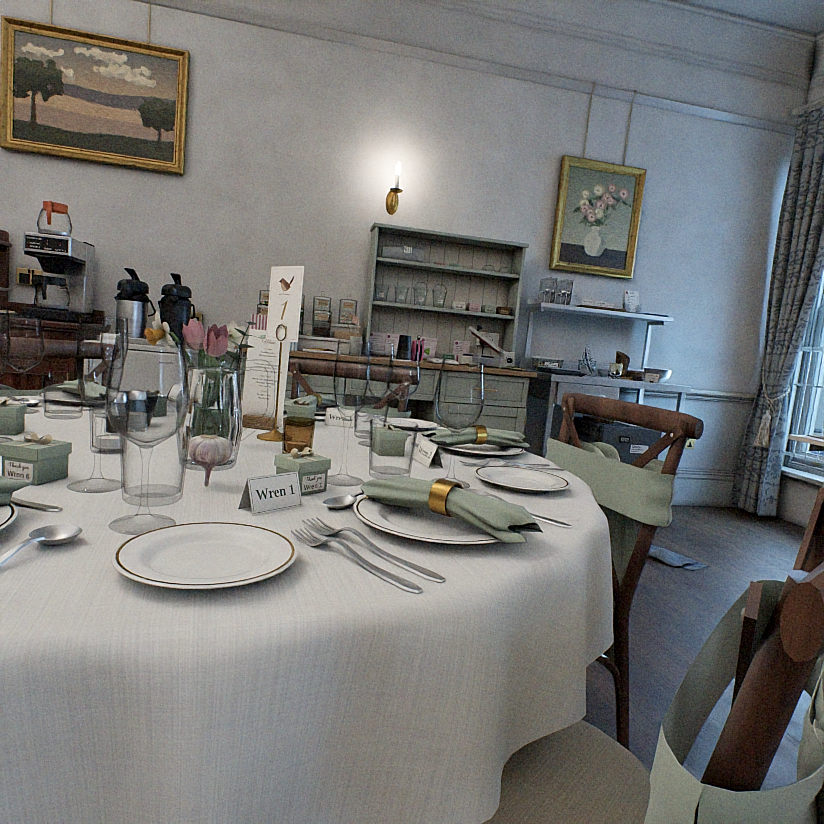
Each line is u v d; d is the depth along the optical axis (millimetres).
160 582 454
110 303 3261
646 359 3901
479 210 3621
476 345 3680
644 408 1329
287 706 431
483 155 3581
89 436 1032
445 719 492
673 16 3585
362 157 3435
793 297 3821
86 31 3028
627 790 669
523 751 719
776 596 673
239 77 3244
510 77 3549
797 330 3772
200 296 3353
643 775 702
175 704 392
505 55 3528
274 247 3401
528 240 3711
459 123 3525
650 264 3908
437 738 491
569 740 746
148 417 1174
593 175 3717
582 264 3776
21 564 497
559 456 1482
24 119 3039
